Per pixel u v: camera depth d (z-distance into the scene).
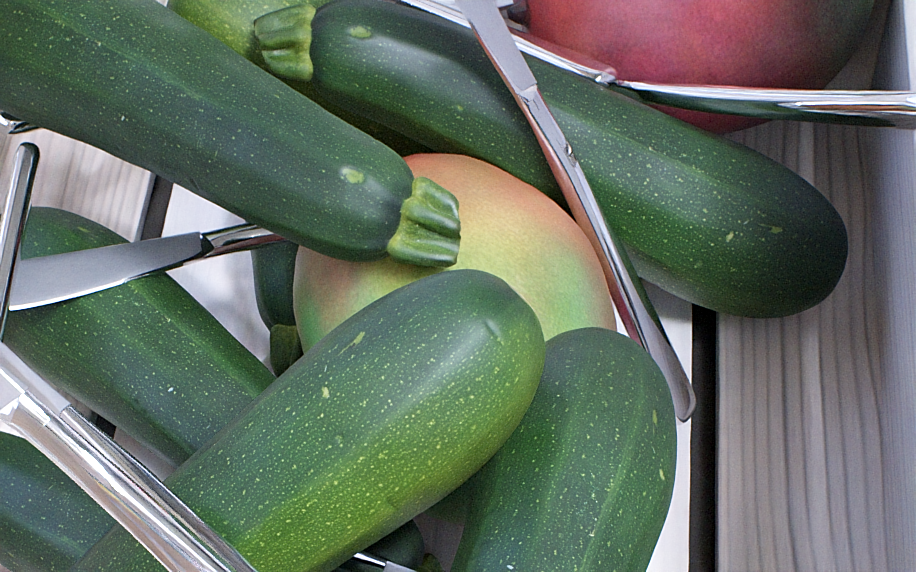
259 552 0.545
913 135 0.677
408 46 0.643
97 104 0.626
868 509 0.668
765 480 0.675
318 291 0.624
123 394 0.650
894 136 0.713
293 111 0.598
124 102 0.619
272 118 0.597
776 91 0.644
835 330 0.715
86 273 0.658
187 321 0.654
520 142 0.653
